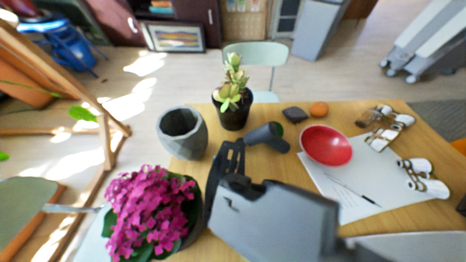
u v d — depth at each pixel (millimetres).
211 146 551
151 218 235
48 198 528
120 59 2164
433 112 1642
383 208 448
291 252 120
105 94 1771
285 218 127
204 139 424
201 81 1932
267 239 132
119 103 1697
